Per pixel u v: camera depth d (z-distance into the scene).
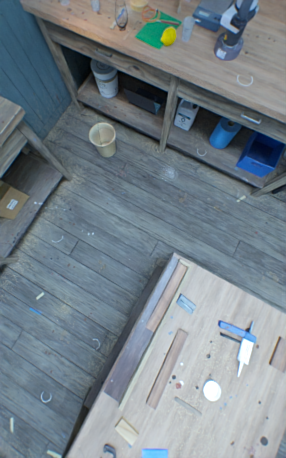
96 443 0.677
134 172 1.829
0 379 1.504
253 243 1.671
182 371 0.716
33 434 1.427
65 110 1.978
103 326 1.564
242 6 0.754
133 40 1.034
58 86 1.755
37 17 1.189
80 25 1.064
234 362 0.718
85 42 1.176
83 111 1.978
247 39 1.018
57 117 1.927
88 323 1.572
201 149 1.664
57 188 1.814
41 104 1.687
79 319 1.579
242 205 1.741
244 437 0.671
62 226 1.740
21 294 1.629
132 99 1.673
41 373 1.506
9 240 1.541
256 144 1.653
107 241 1.703
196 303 0.762
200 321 0.748
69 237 1.717
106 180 1.820
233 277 1.617
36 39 1.377
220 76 0.975
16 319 1.590
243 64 0.987
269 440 0.667
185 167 1.828
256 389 0.699
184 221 1.724
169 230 1.710
